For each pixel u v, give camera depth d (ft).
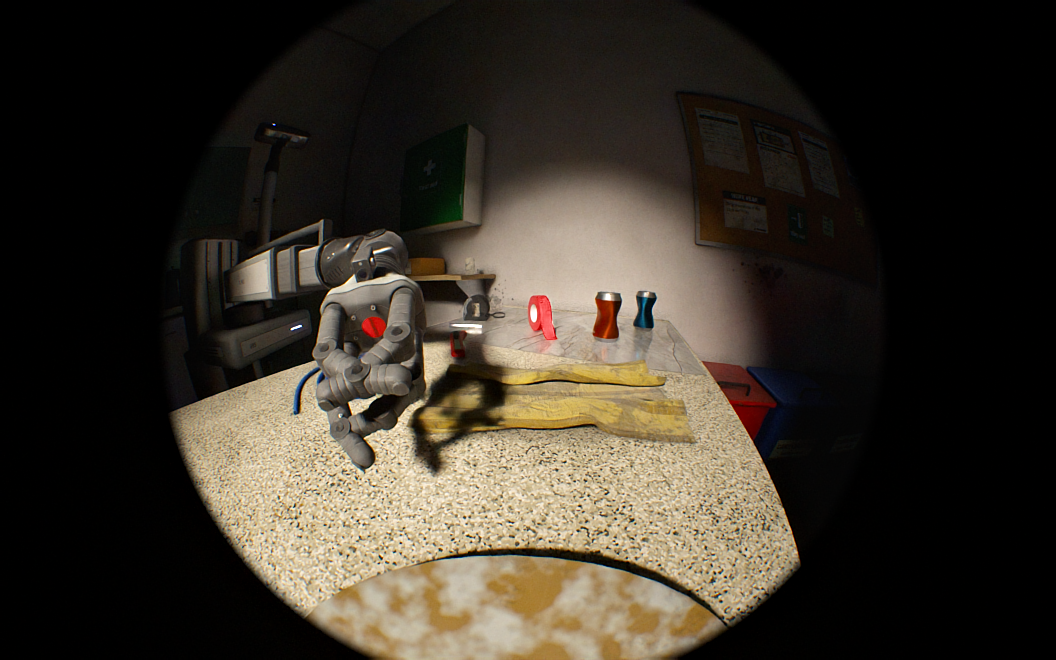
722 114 1.631
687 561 0.239
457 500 0.457
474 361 1.355
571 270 3.150
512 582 0.244
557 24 2.044
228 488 0.189
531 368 1.274
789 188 1.469
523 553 0.328
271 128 0.933
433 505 0.431
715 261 2.306
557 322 2.396
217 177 1.321
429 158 3.115
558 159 2.866
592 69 2.220
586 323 2.370
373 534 0.311
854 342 1.182
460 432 0.706
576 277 3.141
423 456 0.593
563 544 0.347
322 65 2.464
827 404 0.960
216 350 0.792
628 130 2.357
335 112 3.873
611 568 0.252
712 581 0.169
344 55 2.833
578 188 2.860
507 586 0.237
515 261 3.468
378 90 4.156
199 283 0.720
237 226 2.340
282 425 0.547
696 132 1.921
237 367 0.893
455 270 3.967
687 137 1.996
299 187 3.909
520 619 0.177
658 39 1.530
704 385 0.980
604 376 1.020
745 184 1.820
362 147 4.714
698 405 0.816
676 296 2.625
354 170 4.992
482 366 1.267
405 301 0.510
